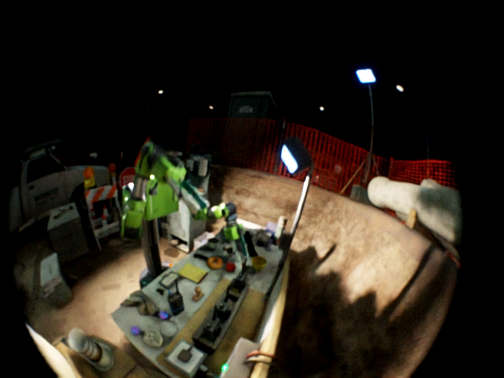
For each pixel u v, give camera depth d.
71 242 0.989
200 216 0.836
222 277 0.762
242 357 0.220
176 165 0.358
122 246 1.802
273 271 0.877
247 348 0.242
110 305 0.907
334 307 0.721
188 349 0.303
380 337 0.240
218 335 0.392
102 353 0.185
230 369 0.190
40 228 0.998
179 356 0.270
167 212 0.906
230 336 0.435
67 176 1.467
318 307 0.857
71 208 1.155
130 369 0.219
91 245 1.539
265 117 2.592
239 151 2.858
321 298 0.911
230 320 0.457
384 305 0.328
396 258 0.364
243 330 0.467
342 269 0.888
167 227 2.021
